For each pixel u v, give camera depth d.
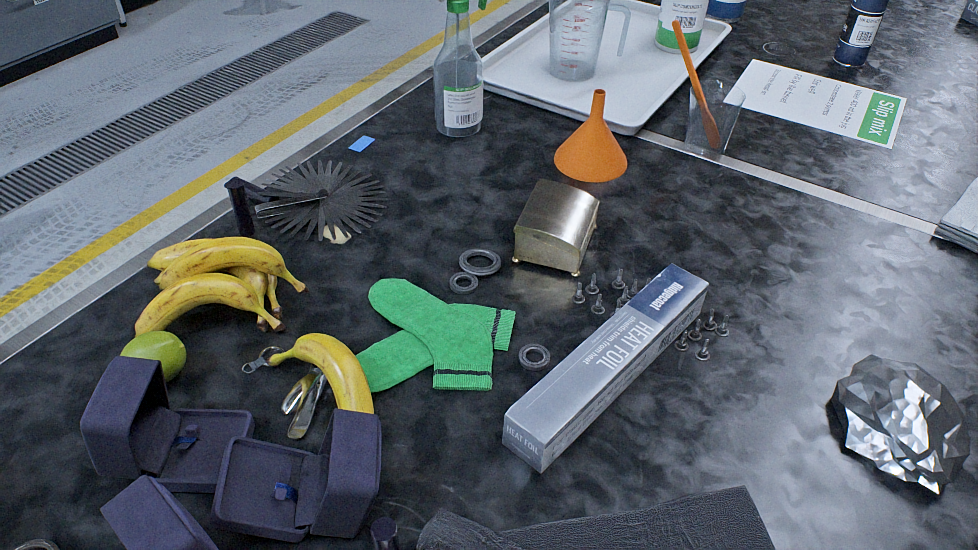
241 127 2.779
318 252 0.989
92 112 2.848
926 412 0.739
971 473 0.745
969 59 1.485
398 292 0.924
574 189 1.001
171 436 0.739
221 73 3.111
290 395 0.738
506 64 1.410
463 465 0.744
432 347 0.848
